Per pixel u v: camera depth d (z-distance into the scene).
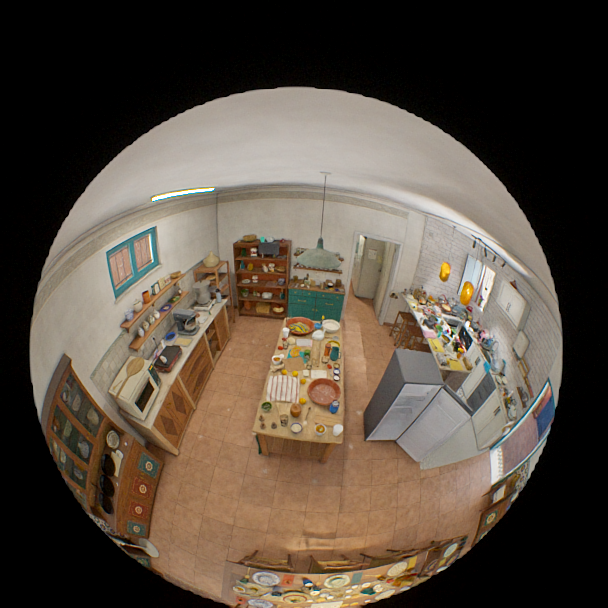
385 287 4.349
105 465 1.106
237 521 1.716
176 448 2.272
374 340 4.347
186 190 1.361
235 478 2.193
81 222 0.275
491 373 2.374
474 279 3.264
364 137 0.265
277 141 0.397
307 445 2.440
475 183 0.180
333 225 3.434
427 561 0.600
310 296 4.105
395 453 2.488
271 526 1.718
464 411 1.507
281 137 0.352
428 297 3.790
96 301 1.249
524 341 1.512
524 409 1.343
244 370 3.574
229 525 1.647
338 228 3.461
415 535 1.347
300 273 4.241
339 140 0.344
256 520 1.766
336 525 1.735
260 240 3.716
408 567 0.585
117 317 1.678
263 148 0.483
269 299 4.481
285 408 2.113
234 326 4.476
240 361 3.724
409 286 4.028
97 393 1.354
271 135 0.325
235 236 3.777
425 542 1.155
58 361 0.687
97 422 1.149
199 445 2.474
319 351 2.727
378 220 3.176
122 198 0.492
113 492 0.880
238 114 0.129
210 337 3.280
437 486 1.923
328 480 2.248
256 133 0.292
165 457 2.208
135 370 1.775
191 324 2.738
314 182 2.048
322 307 4.236
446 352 2.711
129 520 0.842
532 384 1.233
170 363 2.289
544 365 0.878
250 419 2.889
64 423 0.557
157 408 1.887
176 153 0.277
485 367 2.588
